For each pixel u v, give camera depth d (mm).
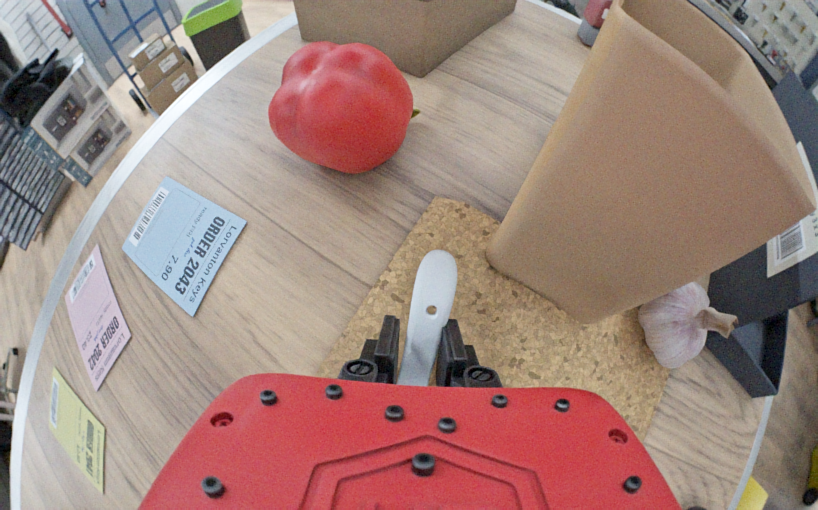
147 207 186
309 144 150
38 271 940
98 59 1243
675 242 80
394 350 114
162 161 205
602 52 54
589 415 58
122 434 127
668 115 52
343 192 195
